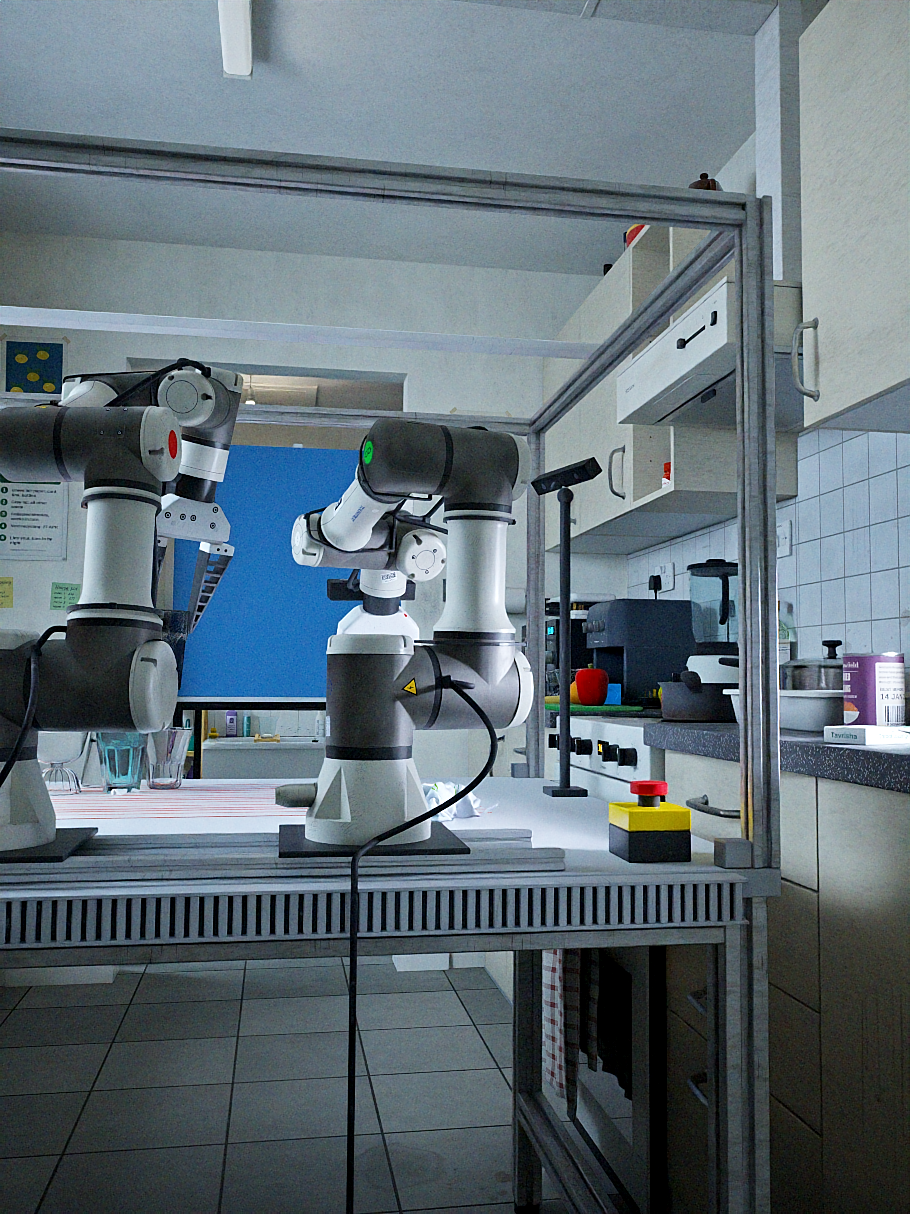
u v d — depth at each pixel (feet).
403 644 3.430
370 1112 7.662
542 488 5.787
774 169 7.061
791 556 8.200
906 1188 3.499
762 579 3.479
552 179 3.422
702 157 9.503
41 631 11.004
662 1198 5.653
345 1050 8.935
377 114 8.823
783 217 6.961
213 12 7.487
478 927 3.146
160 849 3.541
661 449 8.949
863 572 7.187
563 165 9.672
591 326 10.156
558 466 11.263
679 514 9.131
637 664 9.241
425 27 7.639
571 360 10.836
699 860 3.541
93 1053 8.815
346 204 10.503
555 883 3.174
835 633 7.532
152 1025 9.535
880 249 5.258
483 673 3.541
